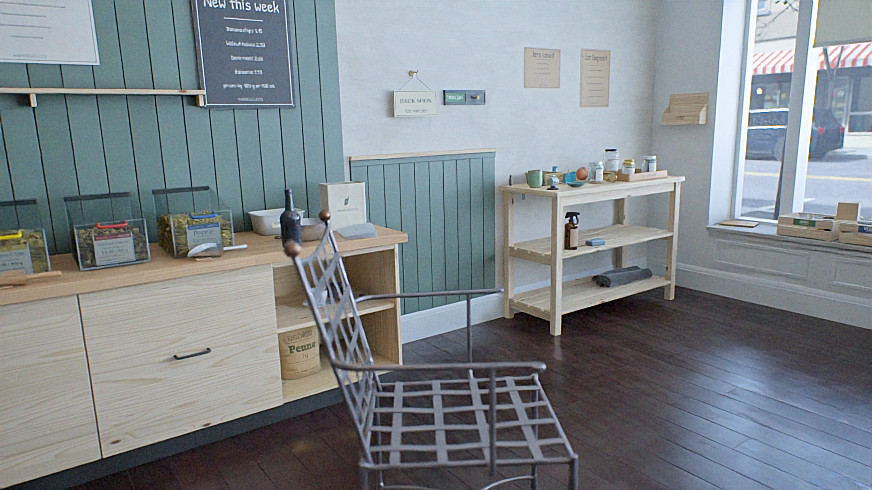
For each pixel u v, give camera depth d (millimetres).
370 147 3003
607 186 3380
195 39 2422
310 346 2590
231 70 2515
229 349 2210
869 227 3263
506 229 3552
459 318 3488
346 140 2921
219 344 2185
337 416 2485
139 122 2358
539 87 3596
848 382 2687
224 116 2539
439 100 3199
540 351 3124
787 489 1935
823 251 3486
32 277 1847
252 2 2522
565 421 2398
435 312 3383
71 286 1860
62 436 1936
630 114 4123
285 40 2626
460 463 1337
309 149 2780
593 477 2021
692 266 4171
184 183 2487
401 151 3110
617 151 4103
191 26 2413
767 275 3766
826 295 3493
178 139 2449
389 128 3049
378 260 2714
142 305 2014
